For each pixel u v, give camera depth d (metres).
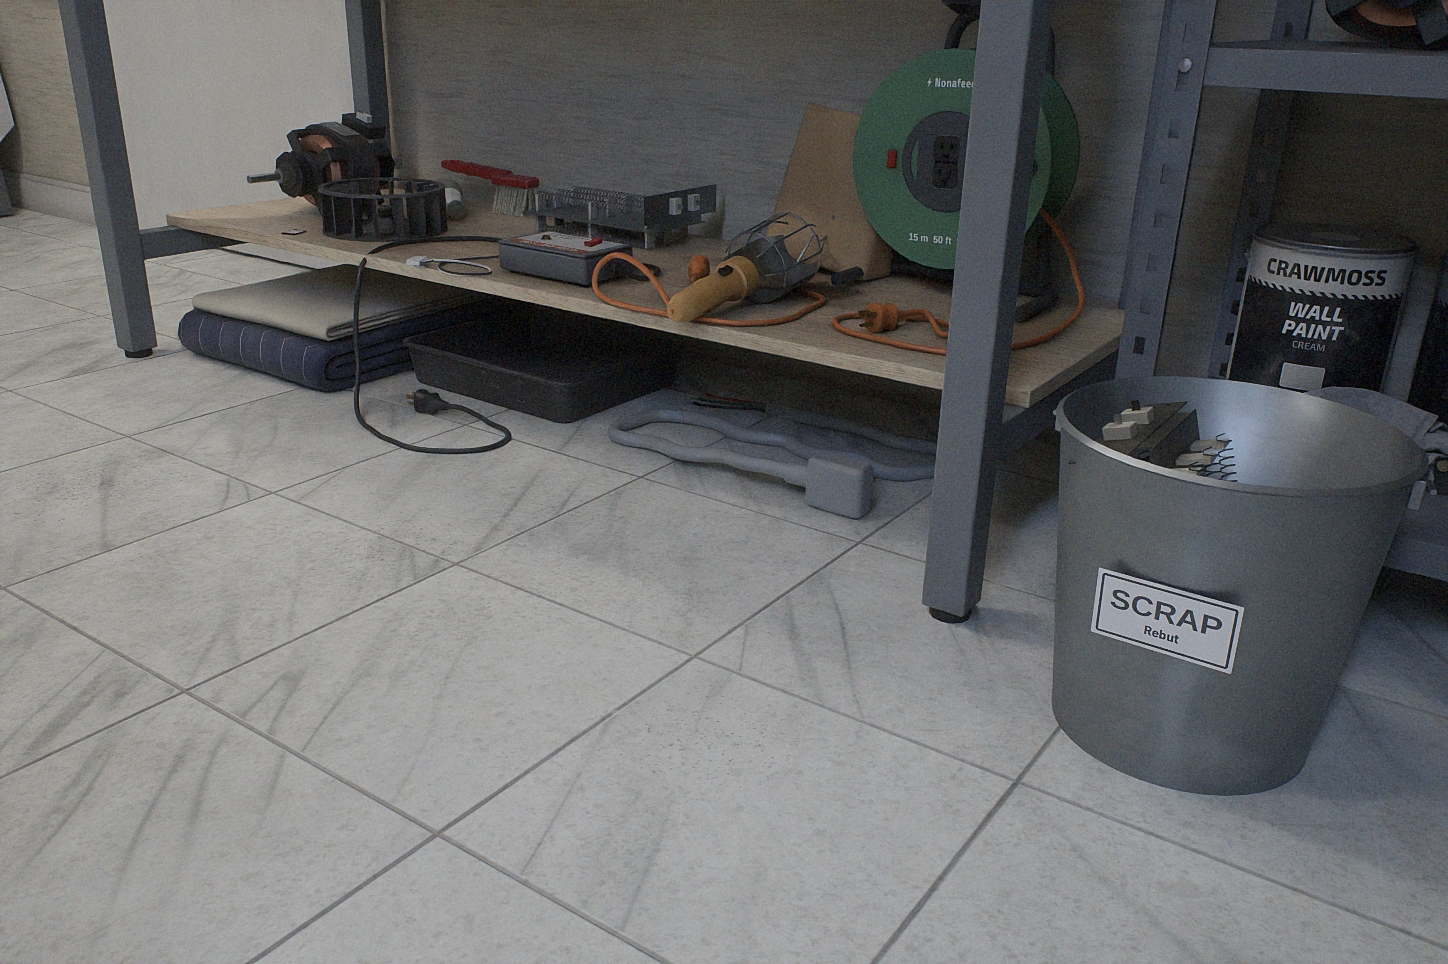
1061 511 0.928
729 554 1.264
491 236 1.783
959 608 1.119
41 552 1.230
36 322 2.054
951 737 0.959
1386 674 1.067
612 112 1.899
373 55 2.091
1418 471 0.813
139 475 1.428
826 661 1.065
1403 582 1.240
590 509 1.366
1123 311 1.438
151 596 1.148
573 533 1.304
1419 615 1.173
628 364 1.684
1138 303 1.071
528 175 2.042
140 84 2.626
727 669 1.050
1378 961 0.744
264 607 1.133
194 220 1.850
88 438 1.540
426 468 1.471
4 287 2.284
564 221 1.914
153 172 2.698
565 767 0.910
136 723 0.950
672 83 1.817
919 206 1.425
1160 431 0.919
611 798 0.876
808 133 1.555
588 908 0.770
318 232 1.779
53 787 0.873
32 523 1.295
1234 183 1.403
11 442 1.520
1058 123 1.391
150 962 0.719
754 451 1.553
